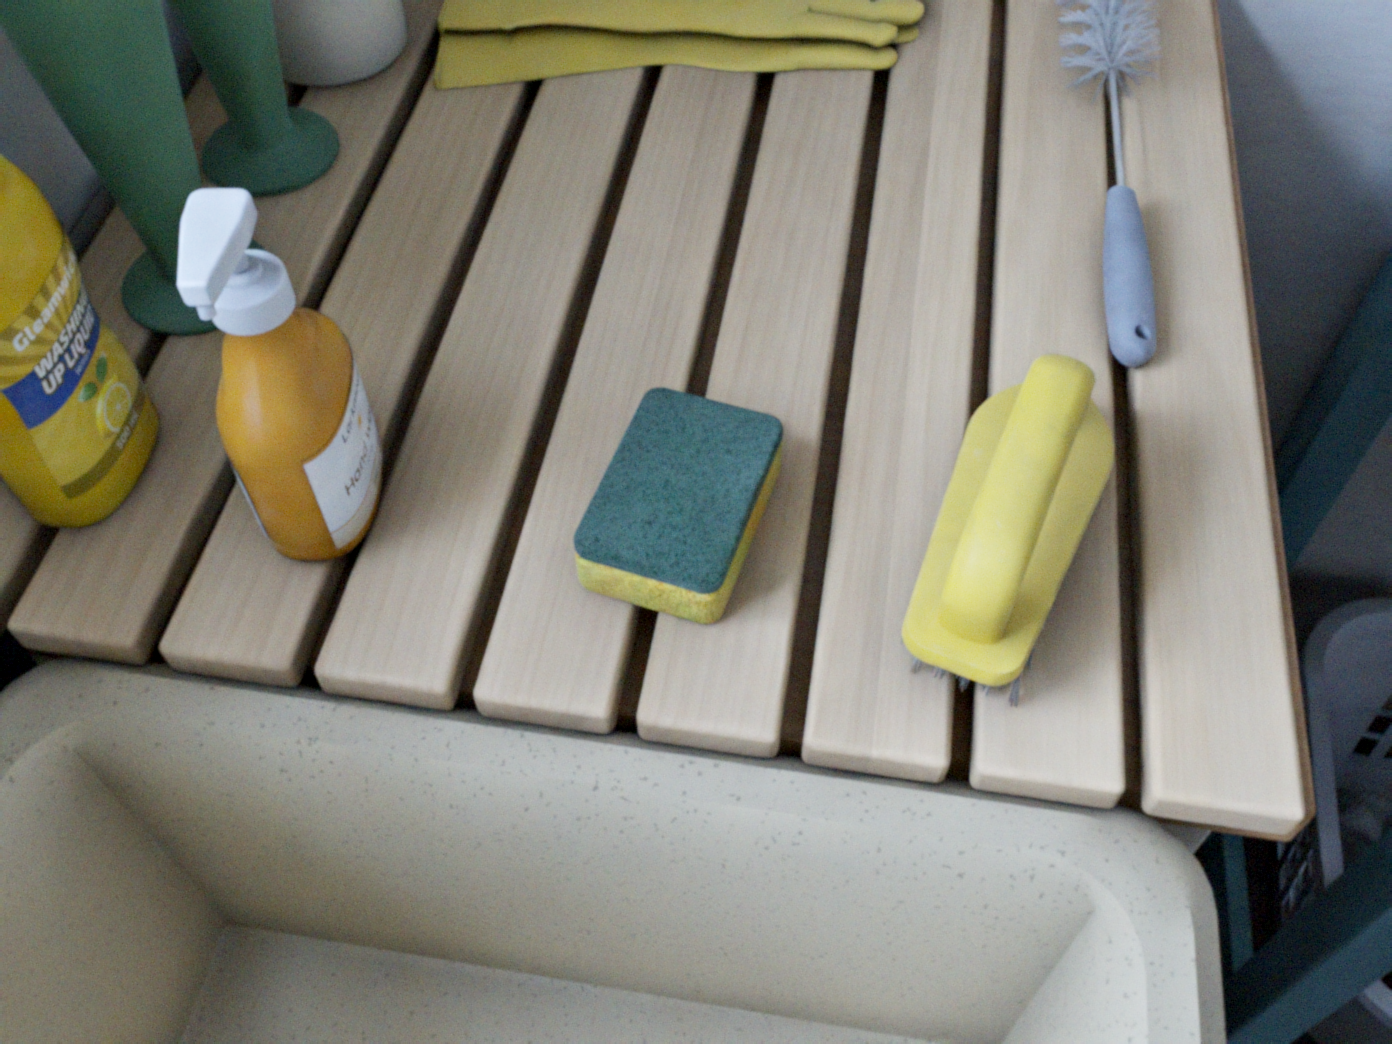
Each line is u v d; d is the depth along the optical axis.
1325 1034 1.262
